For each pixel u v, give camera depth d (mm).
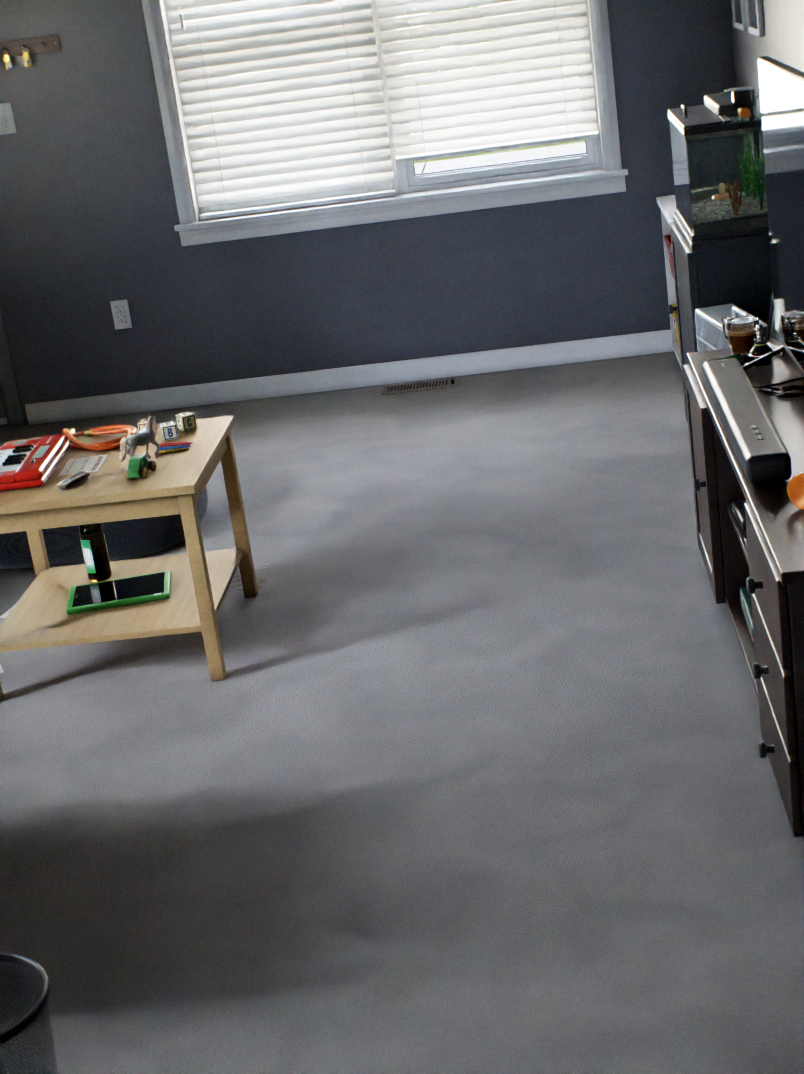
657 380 6355
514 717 3760
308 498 5519
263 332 6835
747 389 3699
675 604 4257
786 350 4223
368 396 6705
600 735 3621
